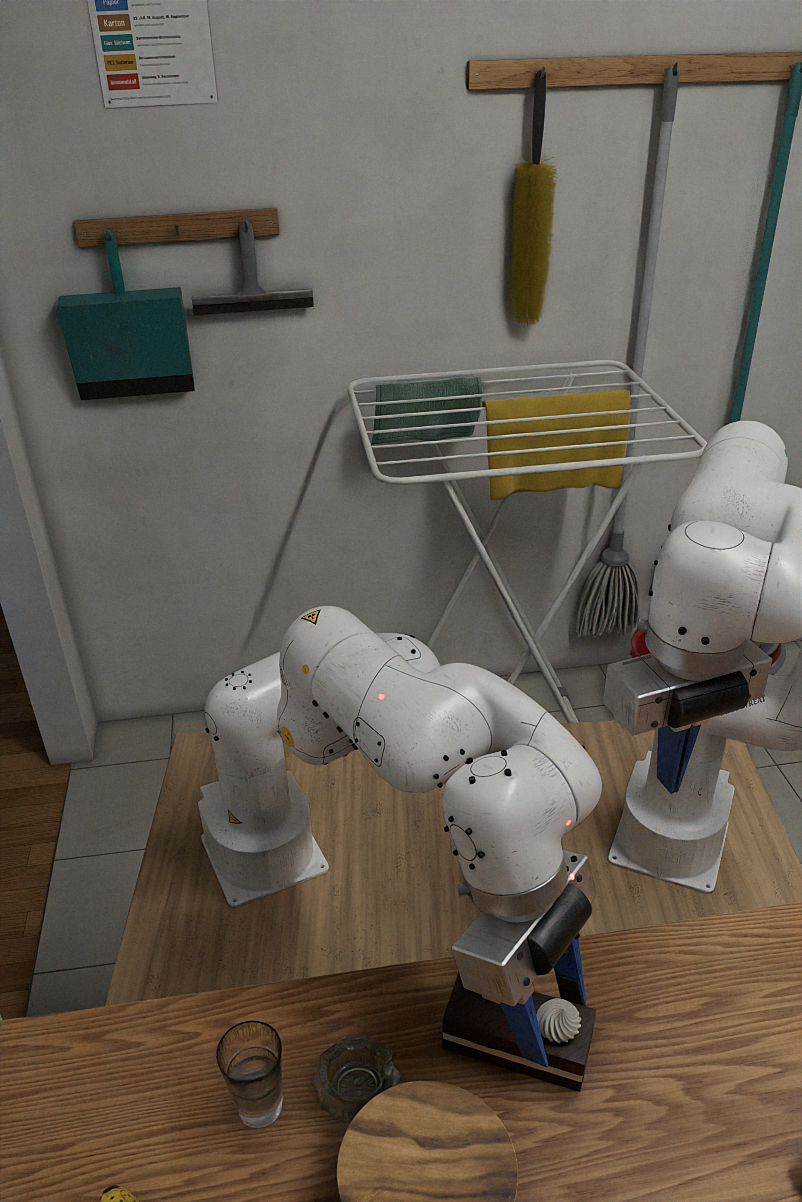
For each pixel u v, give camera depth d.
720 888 1.135
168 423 2.113
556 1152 0.727
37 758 2.425
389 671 0.759
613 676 0.767
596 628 2.539
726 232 2.068
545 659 2.564
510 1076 0.779
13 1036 0.818
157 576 2.323
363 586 2.432
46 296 1.924
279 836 1.122
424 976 0.860
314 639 0.795
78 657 2.391
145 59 1.720
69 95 1.735
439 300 2.055
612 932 0.895
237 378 2.081
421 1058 0.795
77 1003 1.838
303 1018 0.828
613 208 2.003
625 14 1.802
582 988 0.784
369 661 0.768
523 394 2.207
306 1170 0.720
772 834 1.203
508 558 2.453
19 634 2.179
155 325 1.930
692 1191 0.700
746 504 0.760
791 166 2.010
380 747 0.728
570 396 1.932
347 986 0.854
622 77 1.848
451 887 1.147
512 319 2.104
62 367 2.008
